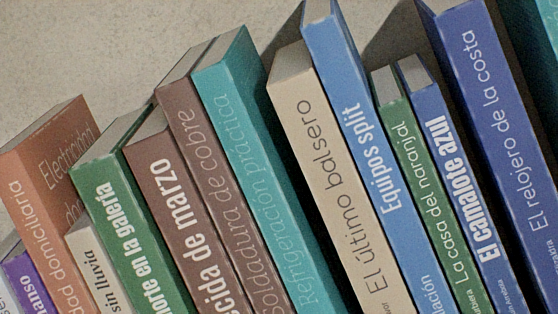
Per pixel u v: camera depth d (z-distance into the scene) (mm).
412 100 592
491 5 754
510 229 673
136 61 772
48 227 617
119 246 620
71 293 626
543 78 663
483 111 593
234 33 719
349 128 596
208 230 612
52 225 616
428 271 615
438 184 602
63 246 619
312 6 666
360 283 620
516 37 712
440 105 592
